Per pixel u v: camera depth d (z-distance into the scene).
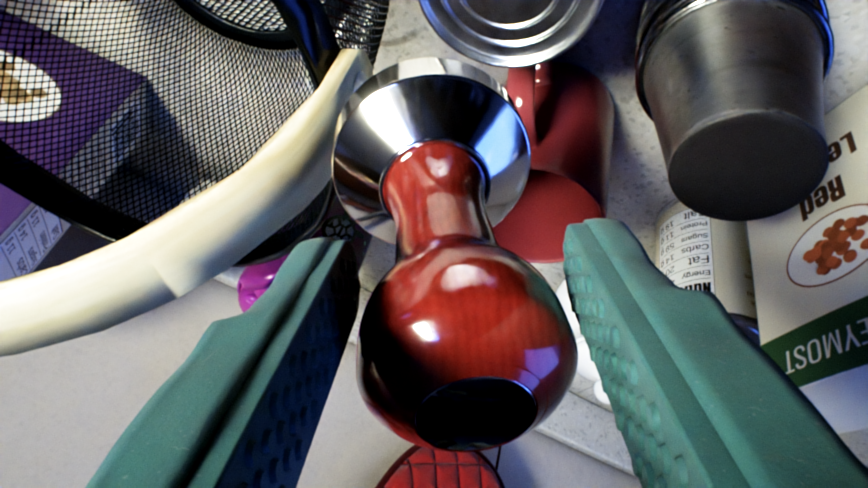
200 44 0.405
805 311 0.285
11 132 0.385
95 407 0.461
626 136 0.383
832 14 0.293
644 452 0.067
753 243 0.345
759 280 0.327
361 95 0.152
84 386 0.465
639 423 0.068
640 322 0.073
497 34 0.236
